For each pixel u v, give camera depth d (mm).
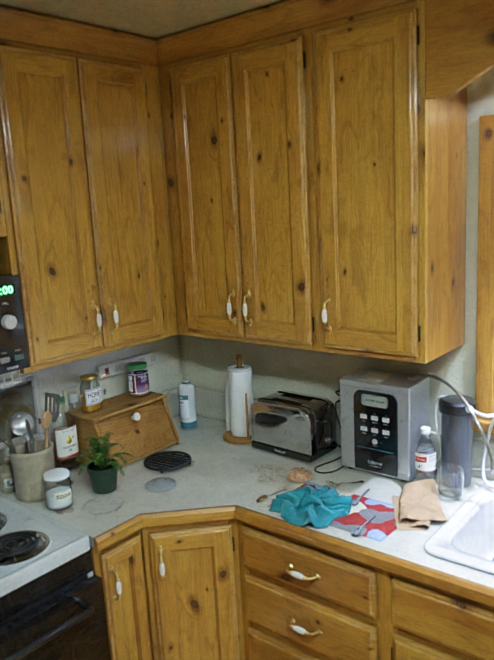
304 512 1973
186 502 2090
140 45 2218
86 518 2014
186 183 2329
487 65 1626
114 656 1987
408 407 2088
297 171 2021
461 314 2075
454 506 1966
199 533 2048
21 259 1961
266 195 2124
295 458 2389
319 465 2319
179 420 2913
